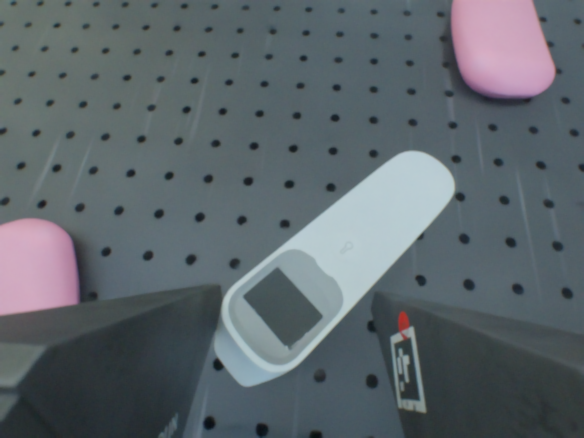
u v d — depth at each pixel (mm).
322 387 141
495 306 151
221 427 137
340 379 142
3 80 216
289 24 224
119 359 51
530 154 179
